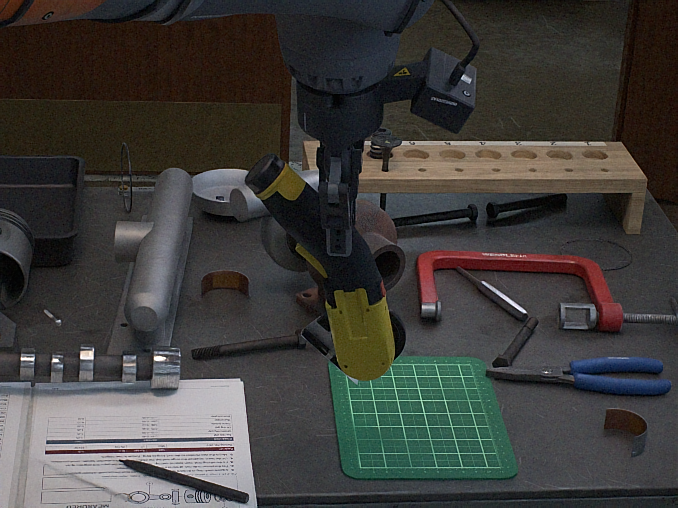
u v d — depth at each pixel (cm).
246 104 421.7
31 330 178.6
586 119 485.3
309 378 171.9
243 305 186.4
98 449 156.0
